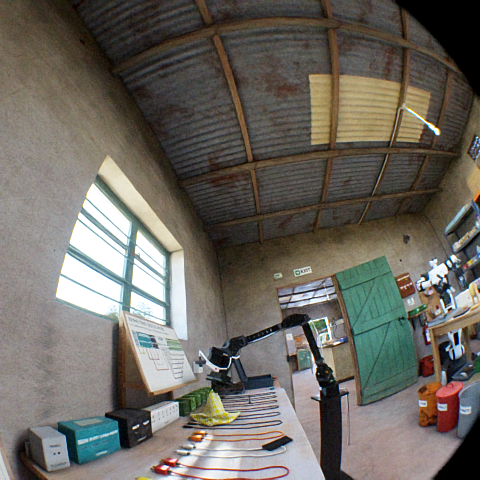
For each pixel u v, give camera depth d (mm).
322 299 6988
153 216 1271
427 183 1460
